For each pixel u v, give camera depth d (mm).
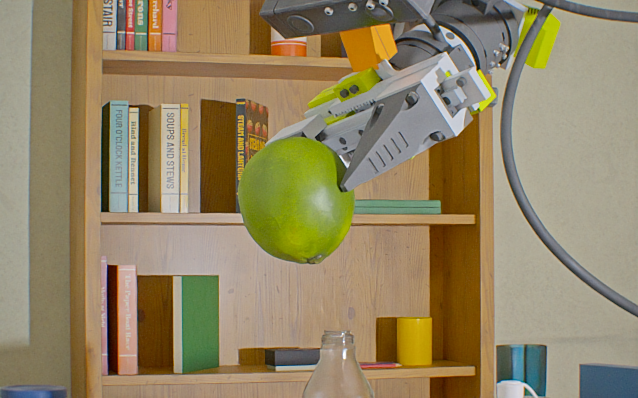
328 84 3093
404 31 973
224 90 3022
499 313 3226
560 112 3298
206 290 2900
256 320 3019
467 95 821
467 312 3014
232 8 3036
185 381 2745
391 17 849
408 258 3129
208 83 3012
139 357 2939
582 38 3326
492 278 2921
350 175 814
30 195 2920
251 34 3046
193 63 2799
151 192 2871
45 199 2929
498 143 3245
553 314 3267
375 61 882
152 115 2871
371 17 860
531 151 3270
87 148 2682
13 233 2905
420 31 918
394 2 835
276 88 3057
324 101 941
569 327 3278
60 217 2937
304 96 3075
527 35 847
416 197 3141
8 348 2890
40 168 2929
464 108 834
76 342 2801
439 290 3147
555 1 840
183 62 2783
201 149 3001
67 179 2945
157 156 2809
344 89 890
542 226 804
